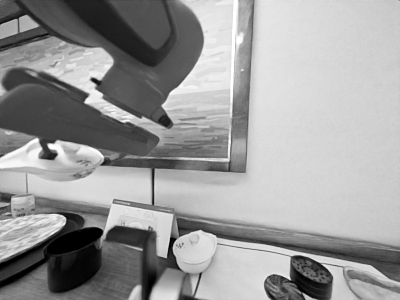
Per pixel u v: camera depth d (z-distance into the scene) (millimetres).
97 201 546
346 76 327
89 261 253
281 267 291
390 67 306
